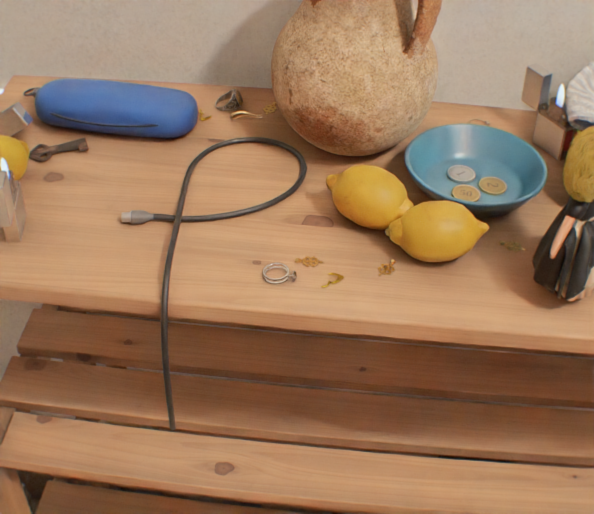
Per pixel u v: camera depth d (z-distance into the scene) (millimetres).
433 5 714
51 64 957
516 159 807
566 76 894
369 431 917
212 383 964
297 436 916
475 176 805
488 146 822
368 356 996
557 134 824
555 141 830
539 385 964
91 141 849
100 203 777
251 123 874
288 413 934
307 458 891
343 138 778
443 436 912
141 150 838
